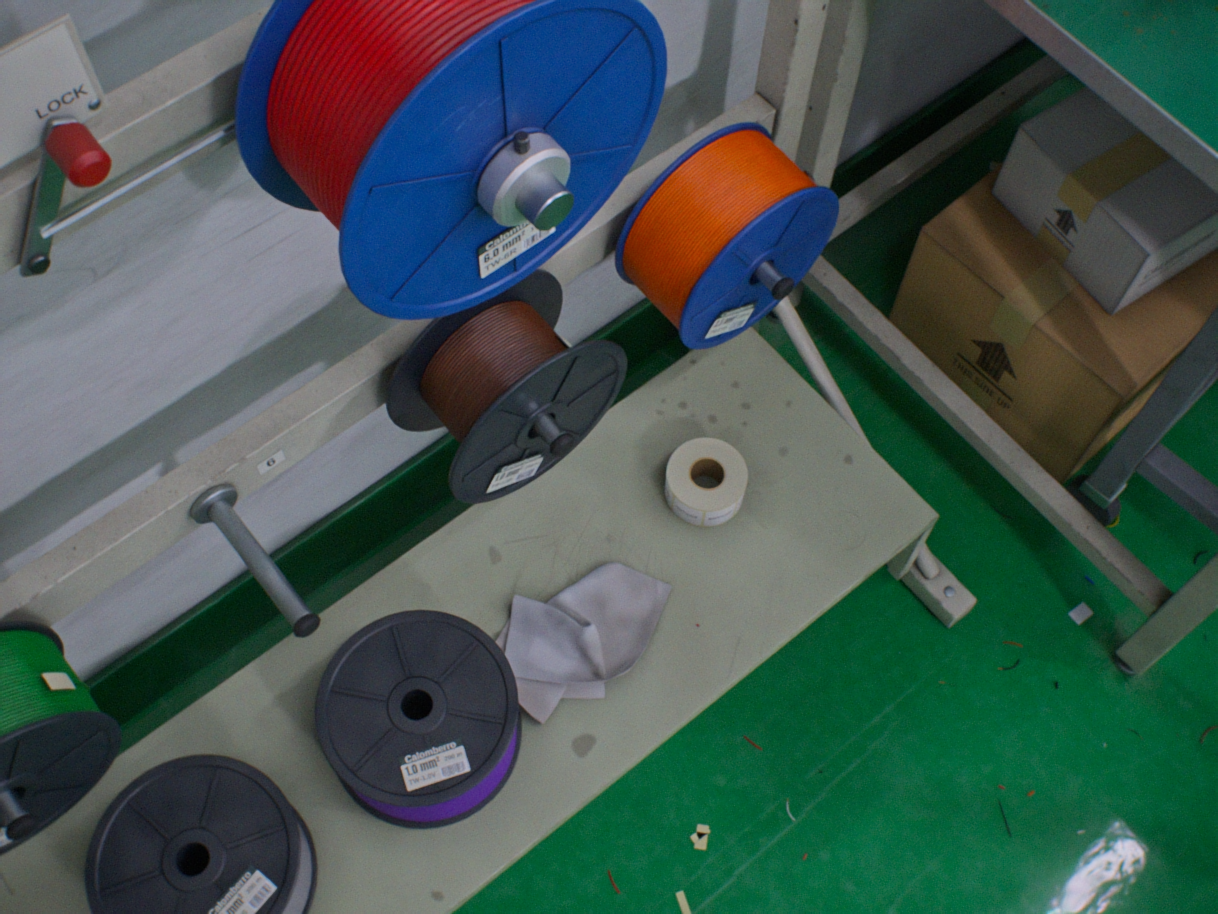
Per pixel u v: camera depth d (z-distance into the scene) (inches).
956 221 69.74
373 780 53.94
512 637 60.35
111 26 37.39
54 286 43.17
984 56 78.41
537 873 64.71
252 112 33.61
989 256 68.83
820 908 64.23
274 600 46.82
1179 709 68.65
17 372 44.92
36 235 33.35
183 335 49.19
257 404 55.55
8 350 43.90
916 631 70.20
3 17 34.99
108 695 64.21
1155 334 67.04
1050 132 65.83
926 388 68.89
